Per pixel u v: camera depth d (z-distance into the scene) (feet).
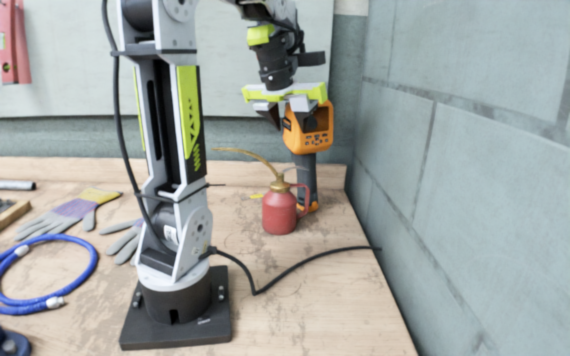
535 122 0.698
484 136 0.915
